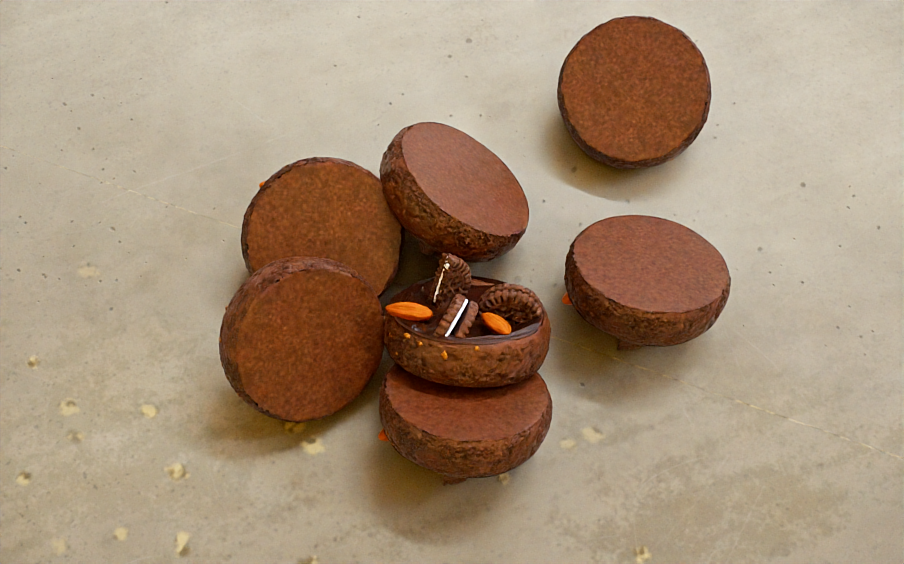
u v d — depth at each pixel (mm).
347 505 749
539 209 834
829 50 892
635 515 750
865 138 863
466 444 699
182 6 897
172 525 742
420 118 862
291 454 761
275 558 735
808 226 833
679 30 824
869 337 801
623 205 837
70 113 858
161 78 871
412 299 754
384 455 762
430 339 717
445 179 774
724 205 839
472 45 888
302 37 888
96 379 779
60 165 841
